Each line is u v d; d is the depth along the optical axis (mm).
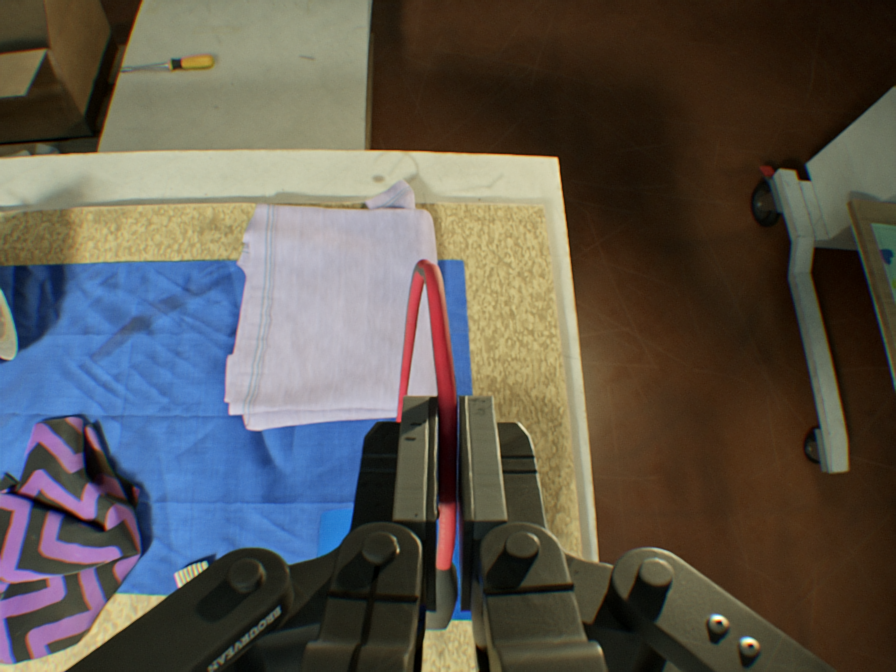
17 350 547
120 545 472
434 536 102
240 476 529
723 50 2010
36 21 1458
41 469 500
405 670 71
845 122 1956
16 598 458
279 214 612
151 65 1407
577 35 1956
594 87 1877
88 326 562
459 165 687
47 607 460
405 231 609
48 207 626
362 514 107
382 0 1938
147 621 81
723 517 1435
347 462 542
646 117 1853
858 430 1547
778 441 1516
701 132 1855
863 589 1393
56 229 598
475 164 689
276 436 544
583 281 1626
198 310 579
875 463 1517
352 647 75
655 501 1436
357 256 600
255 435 543
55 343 553
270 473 532
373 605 85
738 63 1994
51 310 564
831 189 1518
